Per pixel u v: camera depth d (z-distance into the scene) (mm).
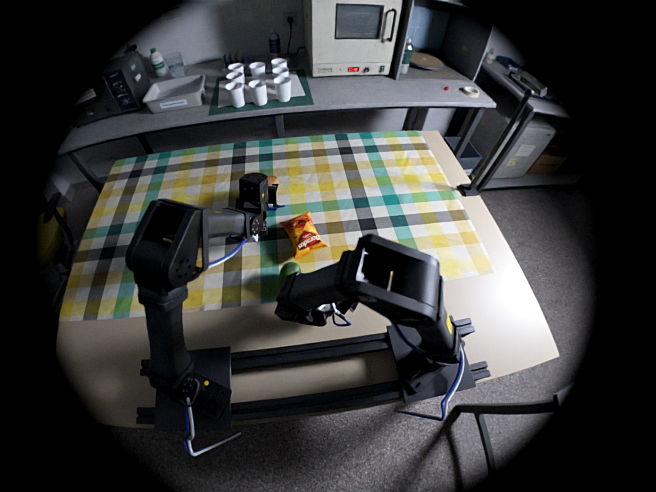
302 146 1077
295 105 1112
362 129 2130
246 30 1308
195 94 1065
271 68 1335
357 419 1239
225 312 699
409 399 550
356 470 1115
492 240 835
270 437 1190
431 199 926
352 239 830
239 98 1068
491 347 651
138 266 346
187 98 1073
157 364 418
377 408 1266
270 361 598
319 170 999
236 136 2003
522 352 640
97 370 600
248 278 753
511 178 1992
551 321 1493
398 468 1115
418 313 288
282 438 1189
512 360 630
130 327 668
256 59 1411
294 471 1111
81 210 1954
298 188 947
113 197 926
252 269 769
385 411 1258
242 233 559
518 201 2043
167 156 1048
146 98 1057
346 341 624
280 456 1145
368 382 611
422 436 1190
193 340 657
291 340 663
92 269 759
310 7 996
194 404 529
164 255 342
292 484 1079
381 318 695
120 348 636
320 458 1144
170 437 1163
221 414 525
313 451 1160
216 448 1152
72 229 1848
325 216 879
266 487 1067
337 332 675
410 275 314
